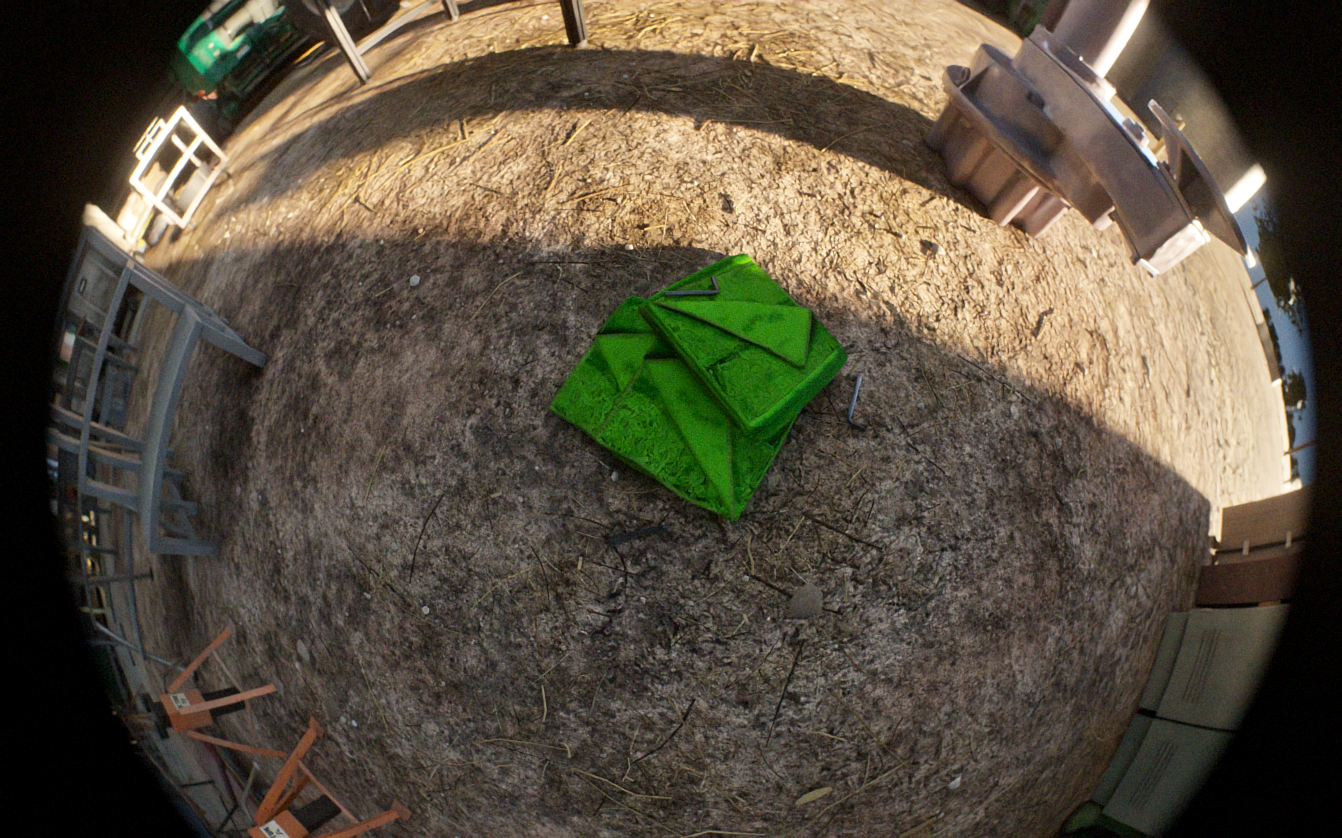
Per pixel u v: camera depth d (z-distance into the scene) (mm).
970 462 510
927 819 362
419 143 695
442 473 512
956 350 551
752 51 764
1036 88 313
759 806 397
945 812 361
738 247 588
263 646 421
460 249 599
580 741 427
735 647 461
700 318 458
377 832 328
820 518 497
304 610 452
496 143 669
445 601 471
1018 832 299
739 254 570
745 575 482
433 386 541
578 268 581
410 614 464
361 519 494
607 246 590
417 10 778
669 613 472
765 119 672
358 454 518
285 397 543
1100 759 312
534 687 446
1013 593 460
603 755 422
